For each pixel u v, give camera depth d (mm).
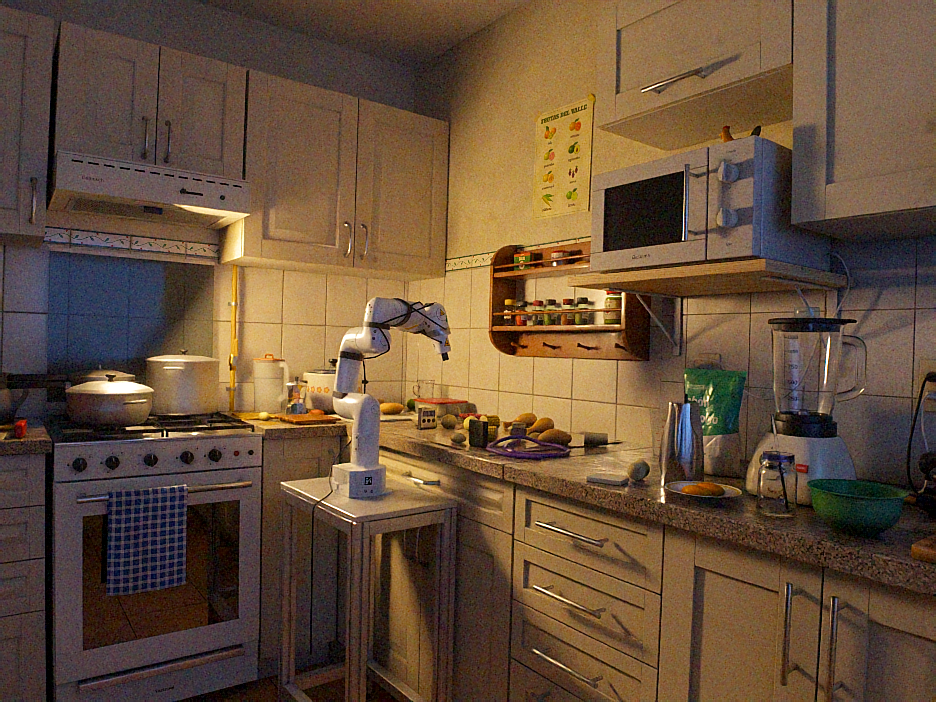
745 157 1355
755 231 1343
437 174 2883
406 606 2056
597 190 1691
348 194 2629
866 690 972
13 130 1950
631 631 1341
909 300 1431
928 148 1135
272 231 2449
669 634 1257
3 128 1930
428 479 1955
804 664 1043
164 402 2253
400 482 2084
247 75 2391
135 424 1977
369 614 2142
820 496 1042
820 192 1283
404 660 2060
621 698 1358
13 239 2069
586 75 2253
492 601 1700
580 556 1451
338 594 2356
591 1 2237
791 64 1339
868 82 1217
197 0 2547
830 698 968
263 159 2417
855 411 1521
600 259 1678
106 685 1849
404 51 2981
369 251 2692
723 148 1396
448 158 2928
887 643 951
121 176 2035
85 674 1837
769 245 1376
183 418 2337
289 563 1969
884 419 1469
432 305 2043
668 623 1259
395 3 2554
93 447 1848
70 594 1812
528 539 1591
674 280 1511
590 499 1380
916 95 1150
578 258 2242
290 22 2723
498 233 2632
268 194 2439
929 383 1391
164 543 1898
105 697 1878
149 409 2013
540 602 1552
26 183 1971
